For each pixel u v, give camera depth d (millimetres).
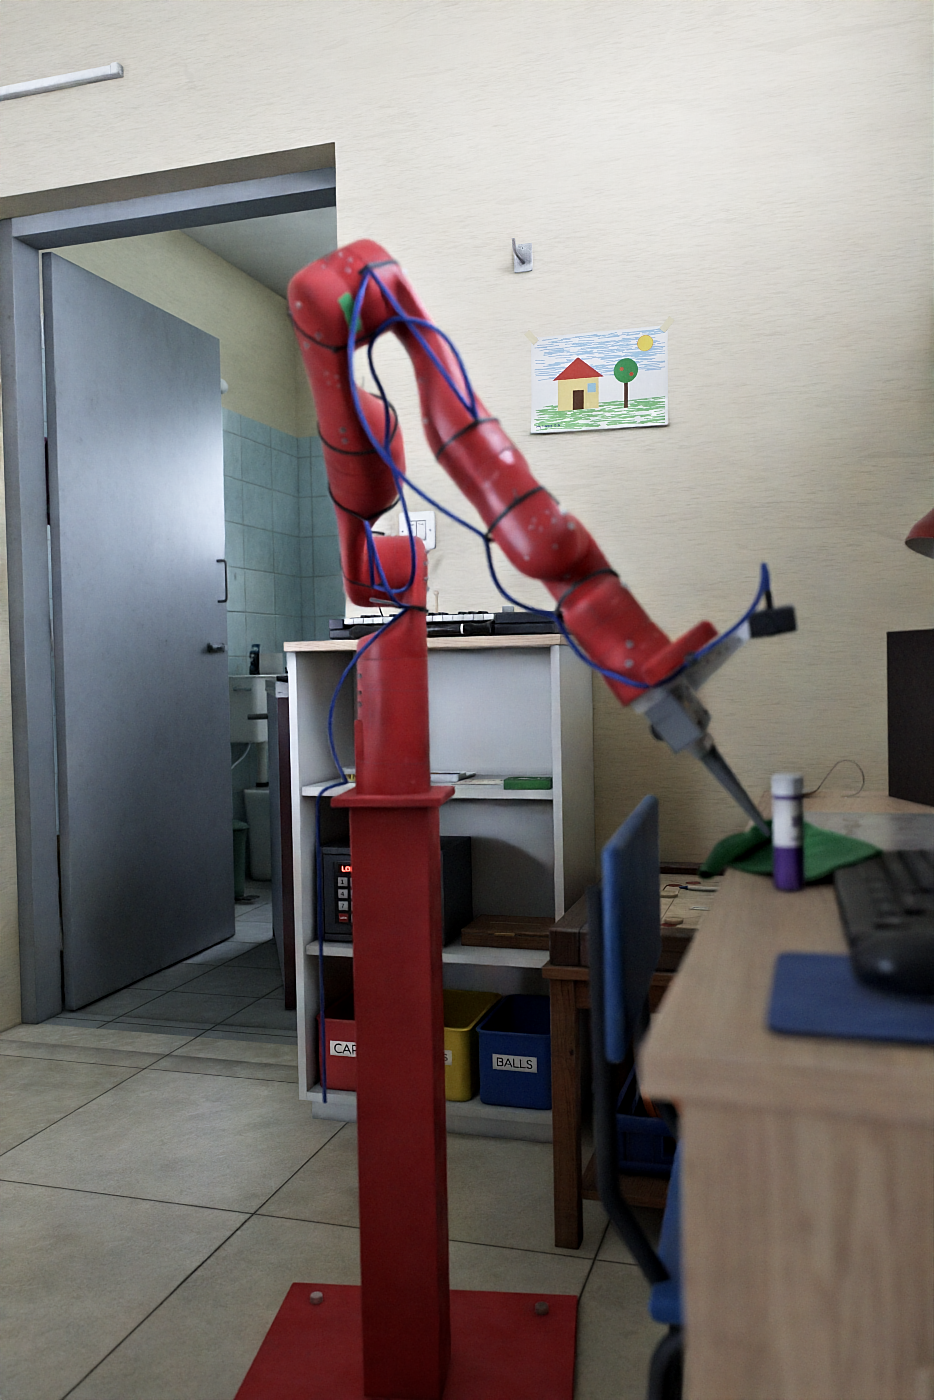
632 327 2489
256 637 5427
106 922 3389
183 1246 1918
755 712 2438
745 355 2421
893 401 2339
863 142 2340
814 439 2386
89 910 3312
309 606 5884
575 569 1143
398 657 1465
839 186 2356
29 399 3144
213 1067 2776
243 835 4698
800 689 2410
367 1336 1489
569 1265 1832
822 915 890
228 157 2758
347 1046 2407
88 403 3336
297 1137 2353
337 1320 1668
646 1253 964
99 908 3357
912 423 2329
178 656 3782
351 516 1357
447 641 2284
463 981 2626
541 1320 1658
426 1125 1471
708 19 2421
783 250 2392
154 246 4648
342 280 1108
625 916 961
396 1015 1472
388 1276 1483
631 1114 2112
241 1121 2442
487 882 2602
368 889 1471
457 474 1124
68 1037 3027
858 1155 568
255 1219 2007
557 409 2539
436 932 1514
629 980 983
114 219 2991
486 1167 2194
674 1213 1080
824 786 2402
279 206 2920
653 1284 962
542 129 2533
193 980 3555
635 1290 1755
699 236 2441
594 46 2493
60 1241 1944
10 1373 1580
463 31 2578
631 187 2480
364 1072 1479
